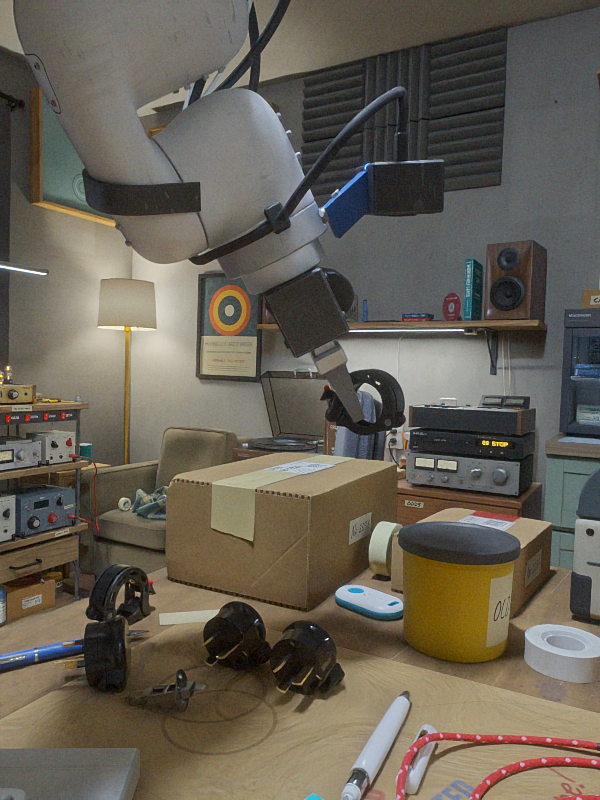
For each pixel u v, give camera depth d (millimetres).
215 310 3164
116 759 304
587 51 2291
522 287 2214
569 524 1853
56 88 320
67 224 3053
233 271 403
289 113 2922
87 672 393
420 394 2650
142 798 302
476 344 2526
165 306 3337
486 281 2293
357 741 353
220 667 436
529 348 2426
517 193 2429
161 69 330
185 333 3275
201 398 3237
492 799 308
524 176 2414
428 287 2618
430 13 2340
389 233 2695
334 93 2762
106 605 479
